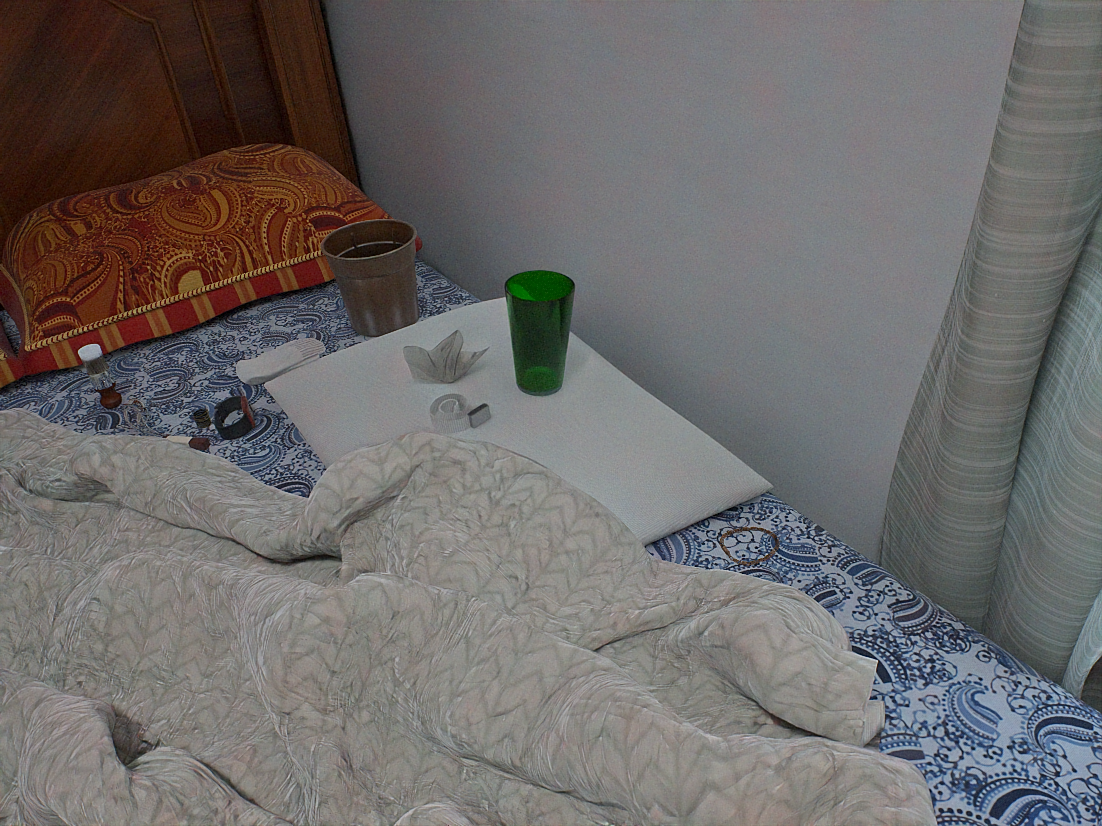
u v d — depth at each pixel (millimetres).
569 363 1293
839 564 1061
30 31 1738
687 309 1366
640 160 1321
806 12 984
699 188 1238
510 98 1547
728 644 847
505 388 1242
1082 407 805
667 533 1100
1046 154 700
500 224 1754
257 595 915
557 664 853
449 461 1059
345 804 820
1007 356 813
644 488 1096
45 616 1029
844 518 1255
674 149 1250
